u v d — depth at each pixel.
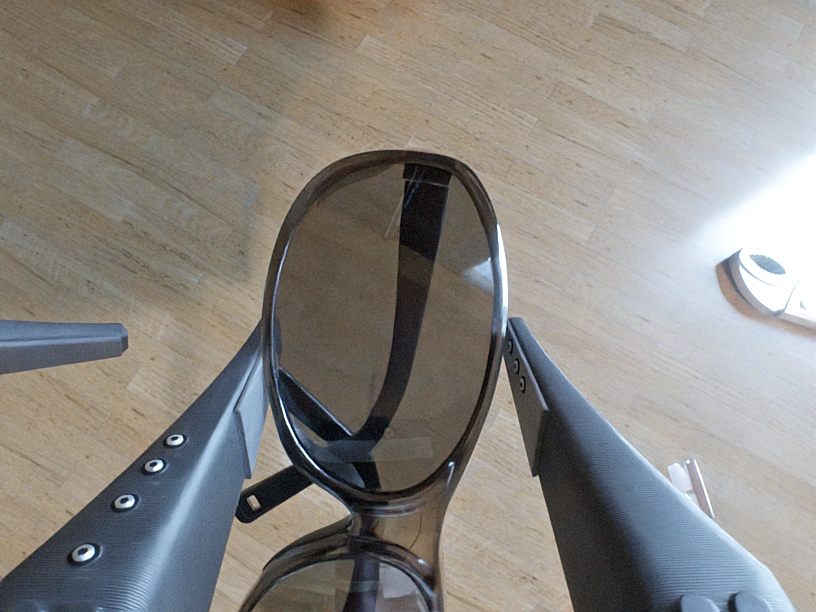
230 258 0.405
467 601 0.355
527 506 0.368
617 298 0.401
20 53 0.443
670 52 0.447
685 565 0.068
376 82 0.438
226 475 0.094
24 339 0.121
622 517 0.076
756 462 0.376
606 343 0.393
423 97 0.436
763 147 0.429
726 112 0.435
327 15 0.452
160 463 0.084
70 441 0.375
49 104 0.432
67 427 0.377
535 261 0.406
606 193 0.419
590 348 0.392
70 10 0.452
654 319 0.397
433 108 0.434
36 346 0.122
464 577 0.358
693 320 0.398
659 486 0.081
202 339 0.392
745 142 0.430
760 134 0.431
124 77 0.438
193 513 0.079
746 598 0.063
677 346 0.393
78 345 0.127
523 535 0.364
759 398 0.385
